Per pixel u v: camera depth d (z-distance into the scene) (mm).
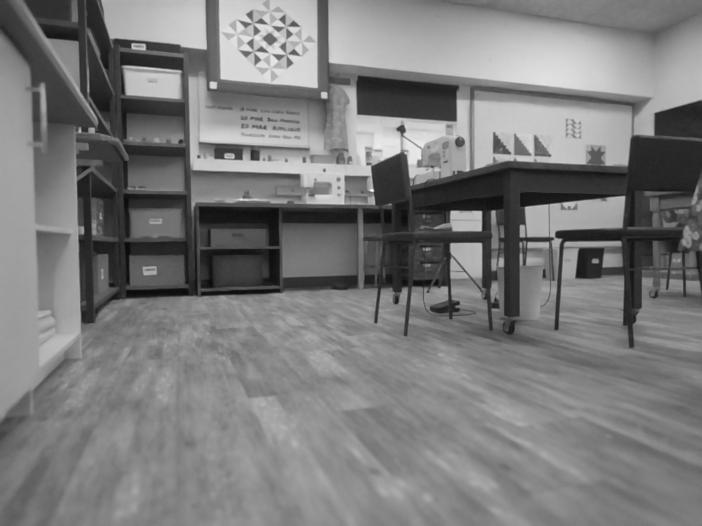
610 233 2008
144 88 4104
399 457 983
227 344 2127
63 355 1863
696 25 5504
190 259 4178
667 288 4183
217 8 4375
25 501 829
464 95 5490
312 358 1847
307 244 4981
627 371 1613
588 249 5610
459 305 3365
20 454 1018
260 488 864
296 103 4893
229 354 1931
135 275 4107
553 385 1465
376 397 1369
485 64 5276
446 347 2015
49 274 1849
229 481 891
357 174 4947
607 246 6175
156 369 1709
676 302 3395
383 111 5177
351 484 875
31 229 1216
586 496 825
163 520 767
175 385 1510
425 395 1382
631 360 1761
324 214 4995
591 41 5702
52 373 1670
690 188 1993
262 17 4504
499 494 835
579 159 5966
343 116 4946
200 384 1517
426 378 1556
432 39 5074
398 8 4949
